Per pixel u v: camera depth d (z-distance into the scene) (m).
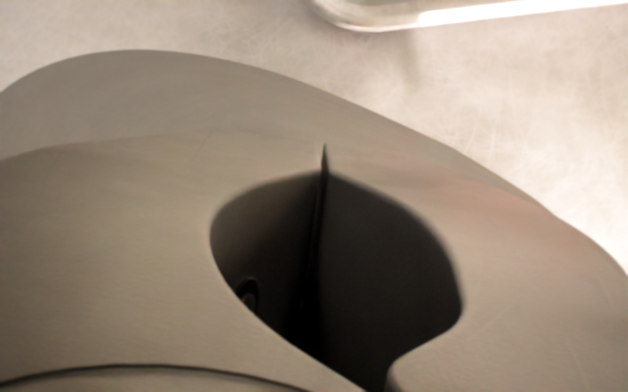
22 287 0.092
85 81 0.323
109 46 0.411
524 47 0.423
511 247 0.113
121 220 0.106
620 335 0.098
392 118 0.416
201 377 0.084
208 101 0.265
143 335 0.088
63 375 0.082
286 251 0.136
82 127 0.291
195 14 0.414
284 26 0.417
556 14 0.426
